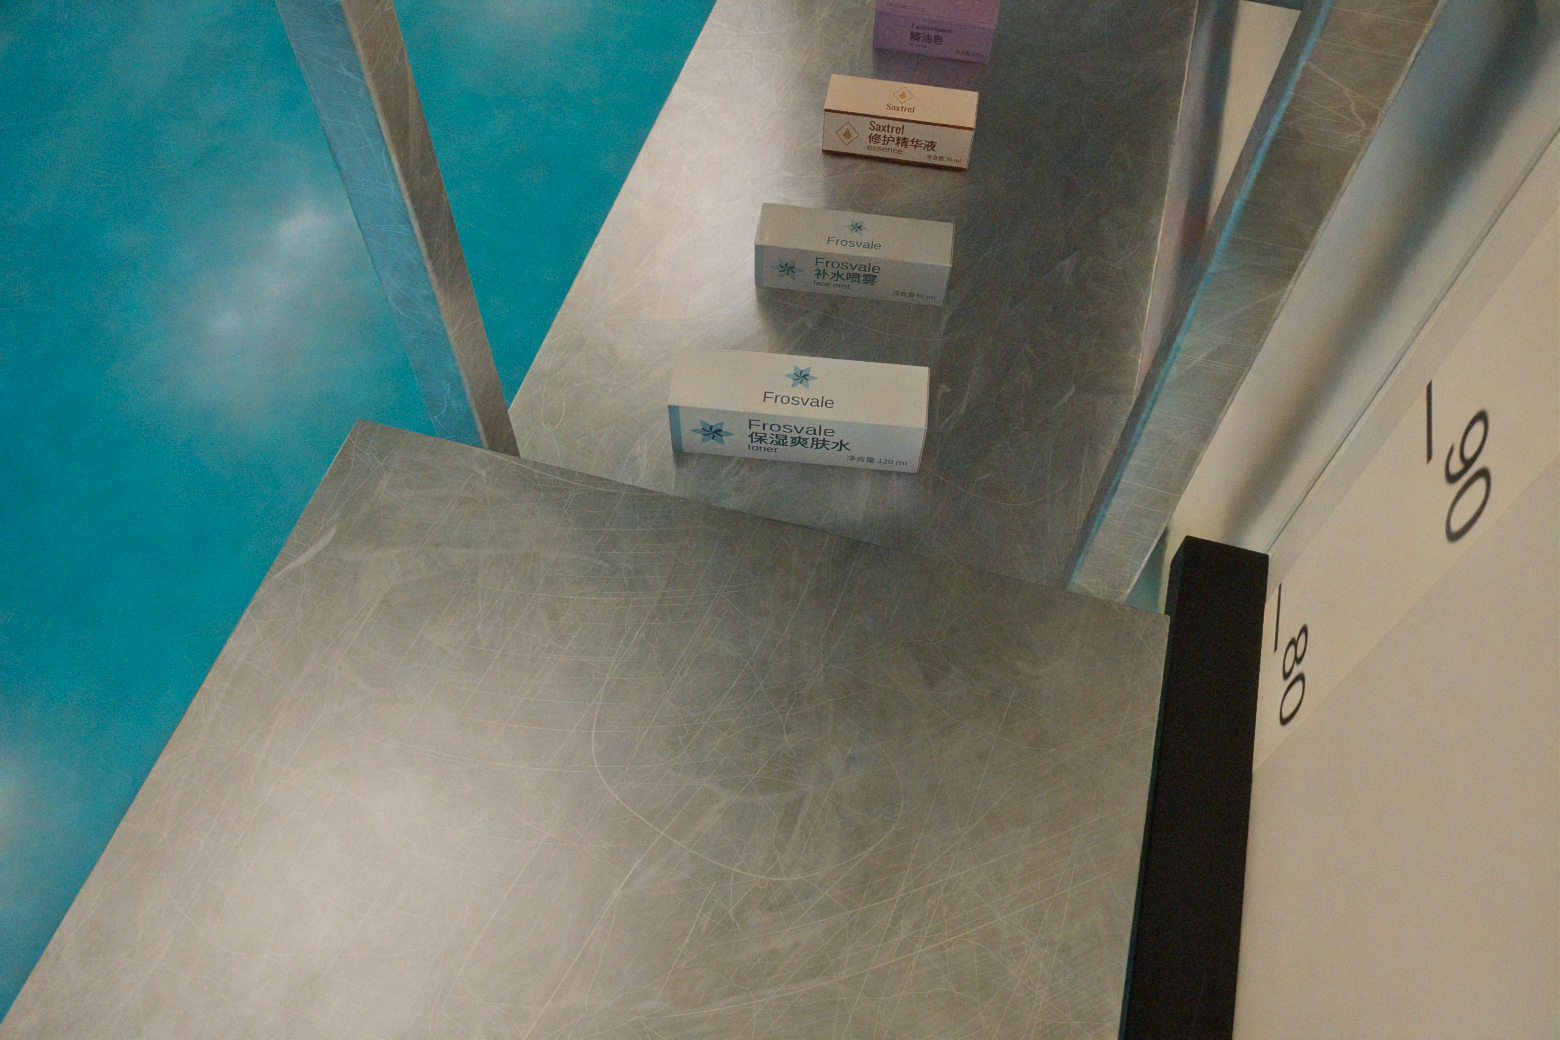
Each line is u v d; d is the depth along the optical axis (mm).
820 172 860
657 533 391
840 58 928
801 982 318
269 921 324
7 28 1786
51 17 1802
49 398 1426
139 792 343
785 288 799
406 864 333
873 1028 312
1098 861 336
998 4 915
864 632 373
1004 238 829
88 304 1505
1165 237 1109
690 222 831
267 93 1721
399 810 341
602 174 1646
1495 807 216
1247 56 886
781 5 961
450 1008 313
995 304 796
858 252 767
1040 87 914
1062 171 866
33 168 1631
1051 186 857
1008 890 331
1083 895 331
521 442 730
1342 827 284
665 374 760
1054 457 732
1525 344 249
